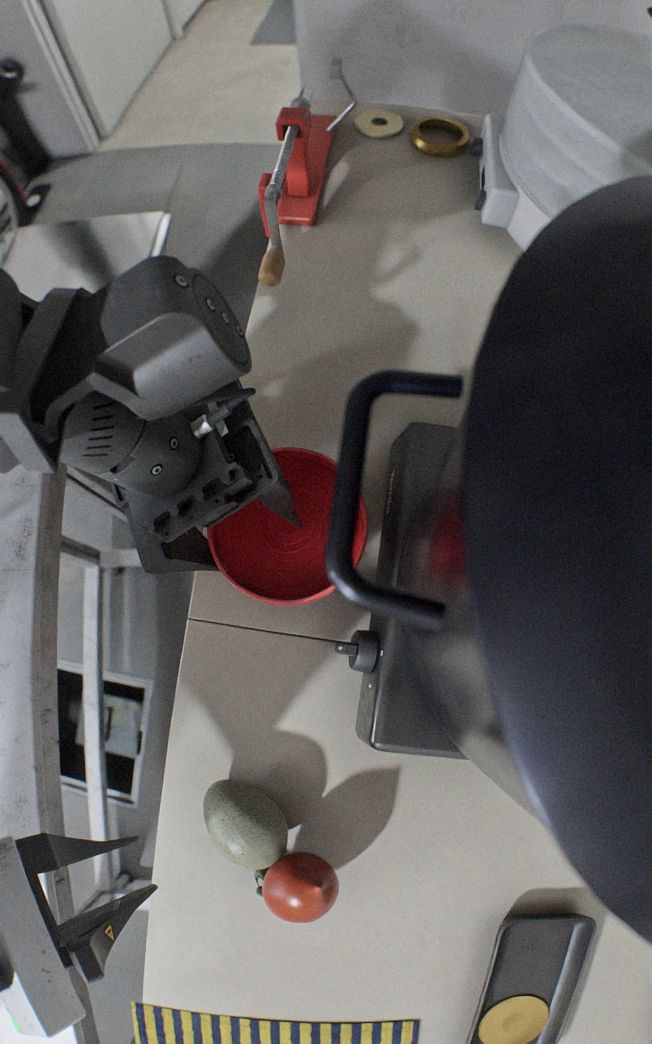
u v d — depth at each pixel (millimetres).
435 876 375
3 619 448
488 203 461
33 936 160
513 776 148
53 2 1084
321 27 1174
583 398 116
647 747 98
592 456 112
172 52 1914
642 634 102
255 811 349
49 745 452
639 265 124
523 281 134
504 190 441
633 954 342
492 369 128
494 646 113
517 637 112
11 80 1246
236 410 342
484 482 121
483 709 152
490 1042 326
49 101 1449
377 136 549
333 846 385
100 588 1207
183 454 300
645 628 103
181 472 304
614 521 108
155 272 193
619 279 124
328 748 404
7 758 418
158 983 356
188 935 368
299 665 420
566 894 364
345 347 482
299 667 419
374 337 484
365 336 484
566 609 108
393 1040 335
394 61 1271
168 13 1781
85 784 1237
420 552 239
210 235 1584
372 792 394
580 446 114
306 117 413
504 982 343
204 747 407
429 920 366
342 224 519
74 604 1326
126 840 304
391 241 511
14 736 423
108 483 642
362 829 388
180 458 298
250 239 1572
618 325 120
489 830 382
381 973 355
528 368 124
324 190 532
